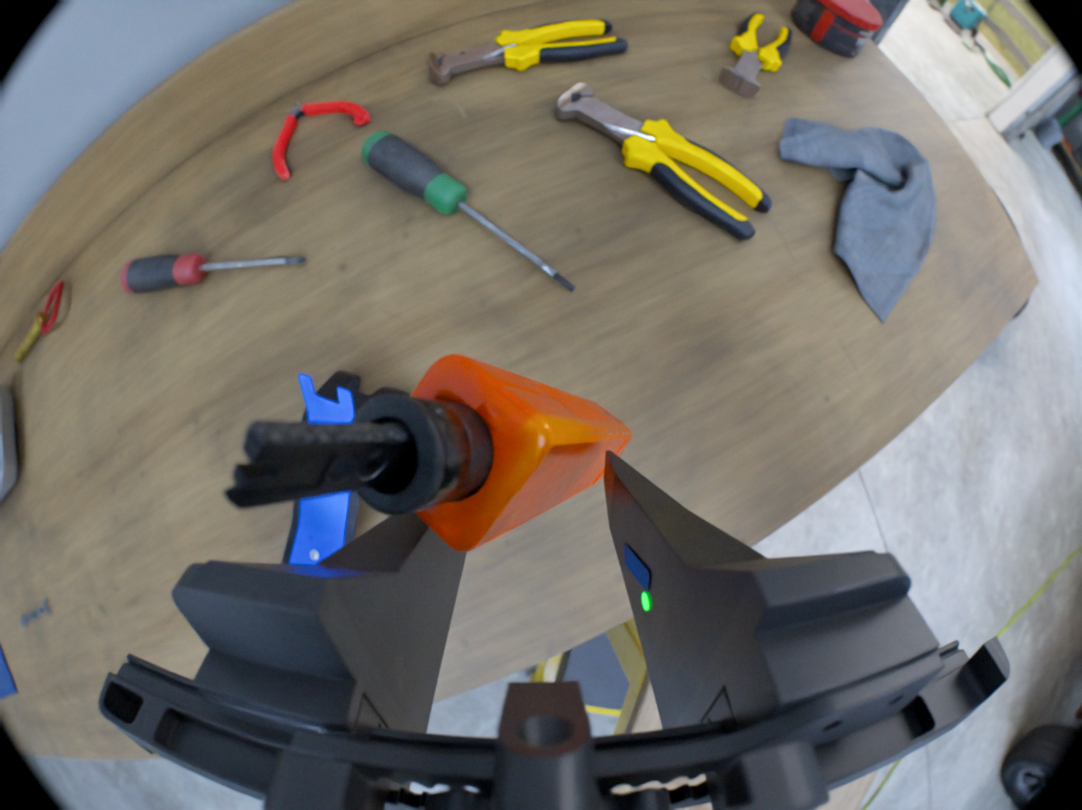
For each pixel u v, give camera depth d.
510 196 0.317
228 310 0.300
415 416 0.057
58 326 0.297
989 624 1.075
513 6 0.360
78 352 0.293
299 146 0.327
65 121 0.188
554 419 0.078
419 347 0.296
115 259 0.310
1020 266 0.331
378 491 0.058
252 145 0.329
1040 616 1.062
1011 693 0.996
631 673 0.316
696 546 0.076
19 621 0.233
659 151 0.308
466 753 0.050
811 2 0.329
